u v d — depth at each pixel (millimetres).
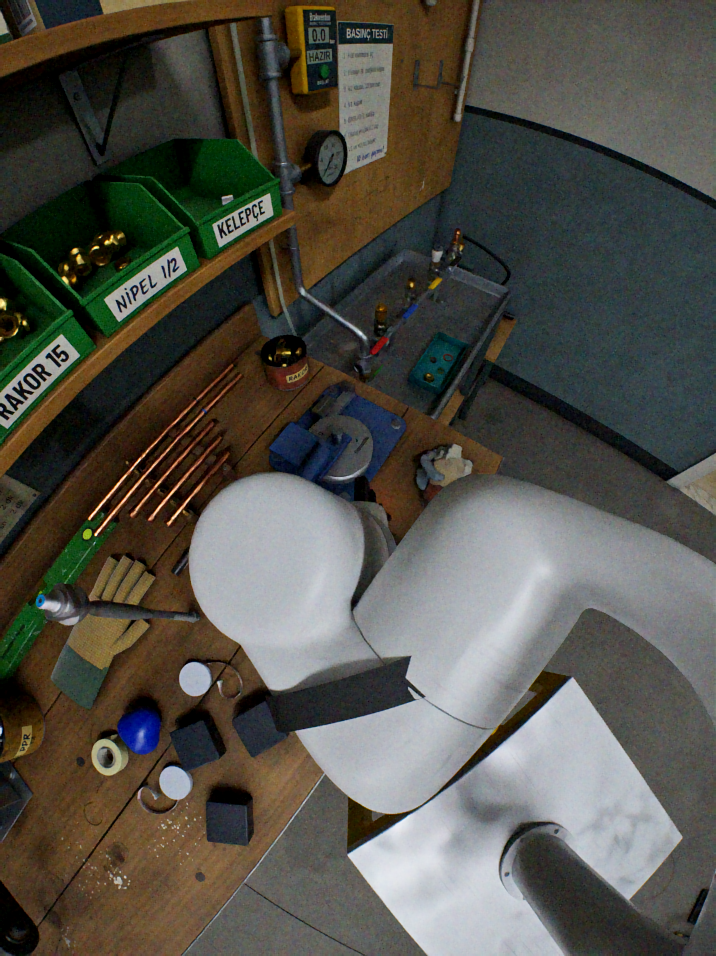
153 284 278
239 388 660
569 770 367
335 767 92
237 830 322
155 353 534
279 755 391
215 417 630
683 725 1017
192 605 481
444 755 88
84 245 322
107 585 472
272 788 371
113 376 482
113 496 559
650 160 663
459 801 360
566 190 892
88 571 498
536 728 398
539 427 1685
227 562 120
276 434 612
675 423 1280
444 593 97
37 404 236
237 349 683
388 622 104
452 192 1129
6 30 84
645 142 633
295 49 311
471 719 88
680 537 1401
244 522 122
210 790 365
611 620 1251
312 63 341
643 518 1453
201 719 387
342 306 929
